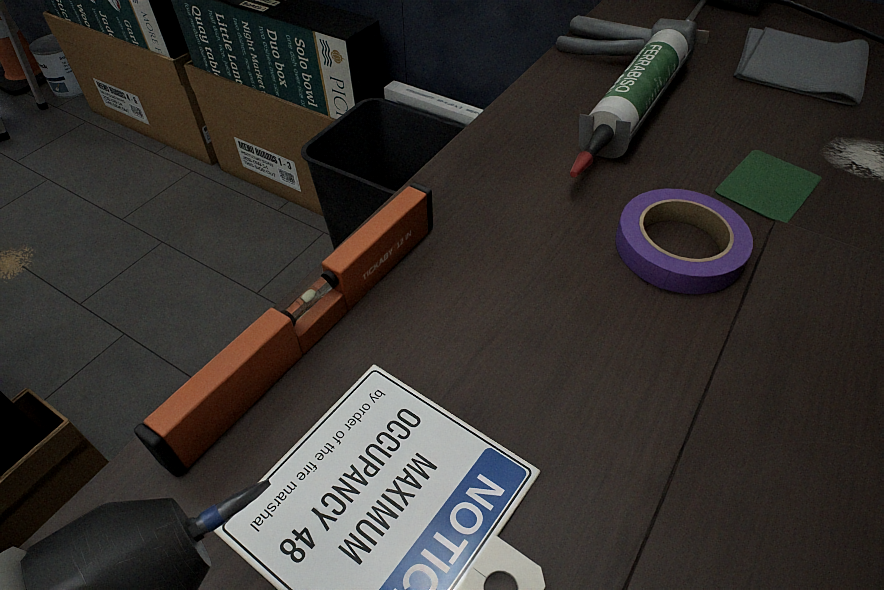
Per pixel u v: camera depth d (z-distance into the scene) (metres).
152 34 1.811
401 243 0.528
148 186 2.061
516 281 0.525
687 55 0.723
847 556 0.352
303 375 0.462
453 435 0.423
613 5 0.891
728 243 0.524
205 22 1.634
